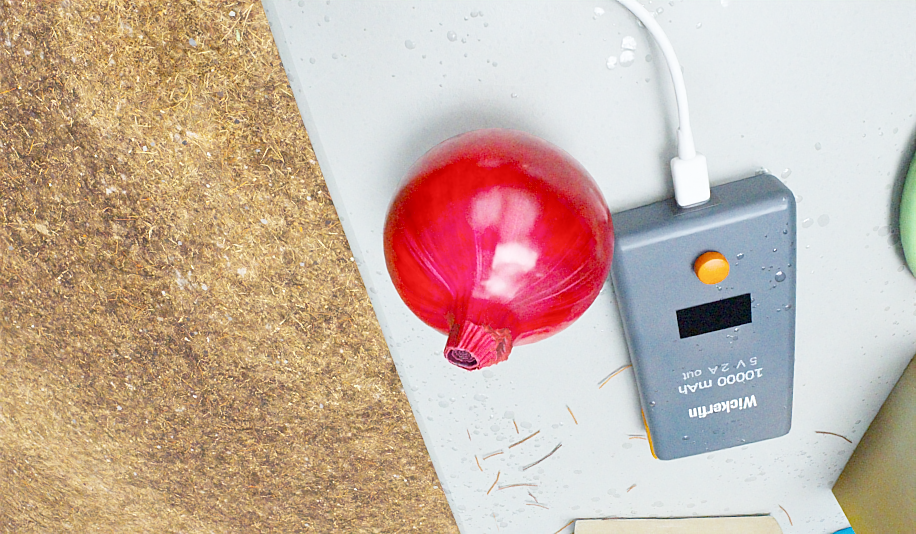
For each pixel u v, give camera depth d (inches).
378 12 6.75
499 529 13.58
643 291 7.94
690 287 7.86
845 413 10.71
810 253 8.52
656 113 7.35
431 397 10.81
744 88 7.08
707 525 12.73
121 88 36.29
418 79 7.23
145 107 37.09
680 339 8.44
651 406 9.39
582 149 7.70
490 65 7.09
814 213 8.10
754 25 6.61
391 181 8.11
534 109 7.40
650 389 9.13
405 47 6.99
